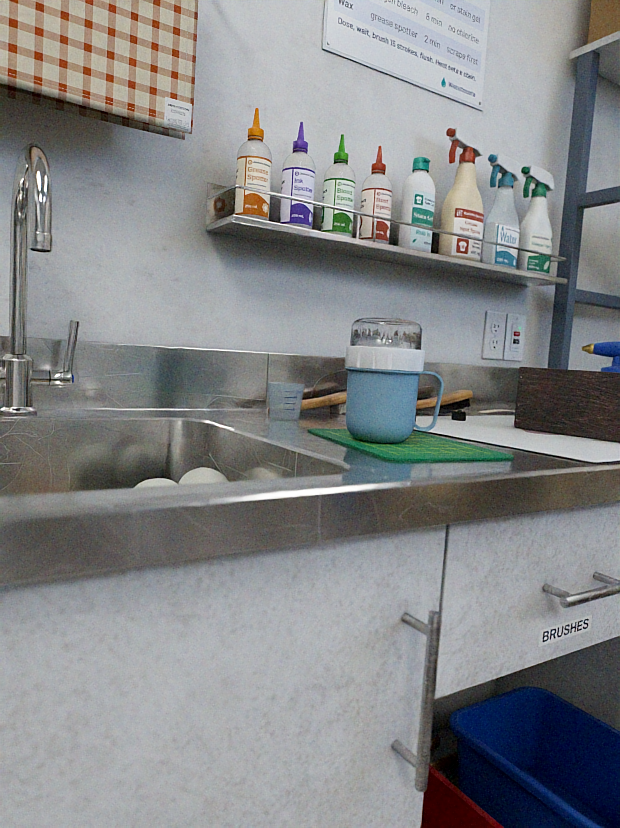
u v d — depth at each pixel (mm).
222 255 1077
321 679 533
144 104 859
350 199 1107
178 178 1020
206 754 479
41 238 680
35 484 826
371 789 581
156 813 462
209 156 1044
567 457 744
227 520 443
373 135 1220
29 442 818
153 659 446
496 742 1321
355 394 752
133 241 992
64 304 947
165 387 1032
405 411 746
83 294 960
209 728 478
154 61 860
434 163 1313
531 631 689
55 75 794
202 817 484
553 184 1419
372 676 565
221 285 1082
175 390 1042
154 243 1011
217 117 1044
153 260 1013
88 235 954
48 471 834
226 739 488
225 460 849
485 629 645
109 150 956
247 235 1069
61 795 421
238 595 479
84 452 858
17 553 369
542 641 701
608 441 949
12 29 762
